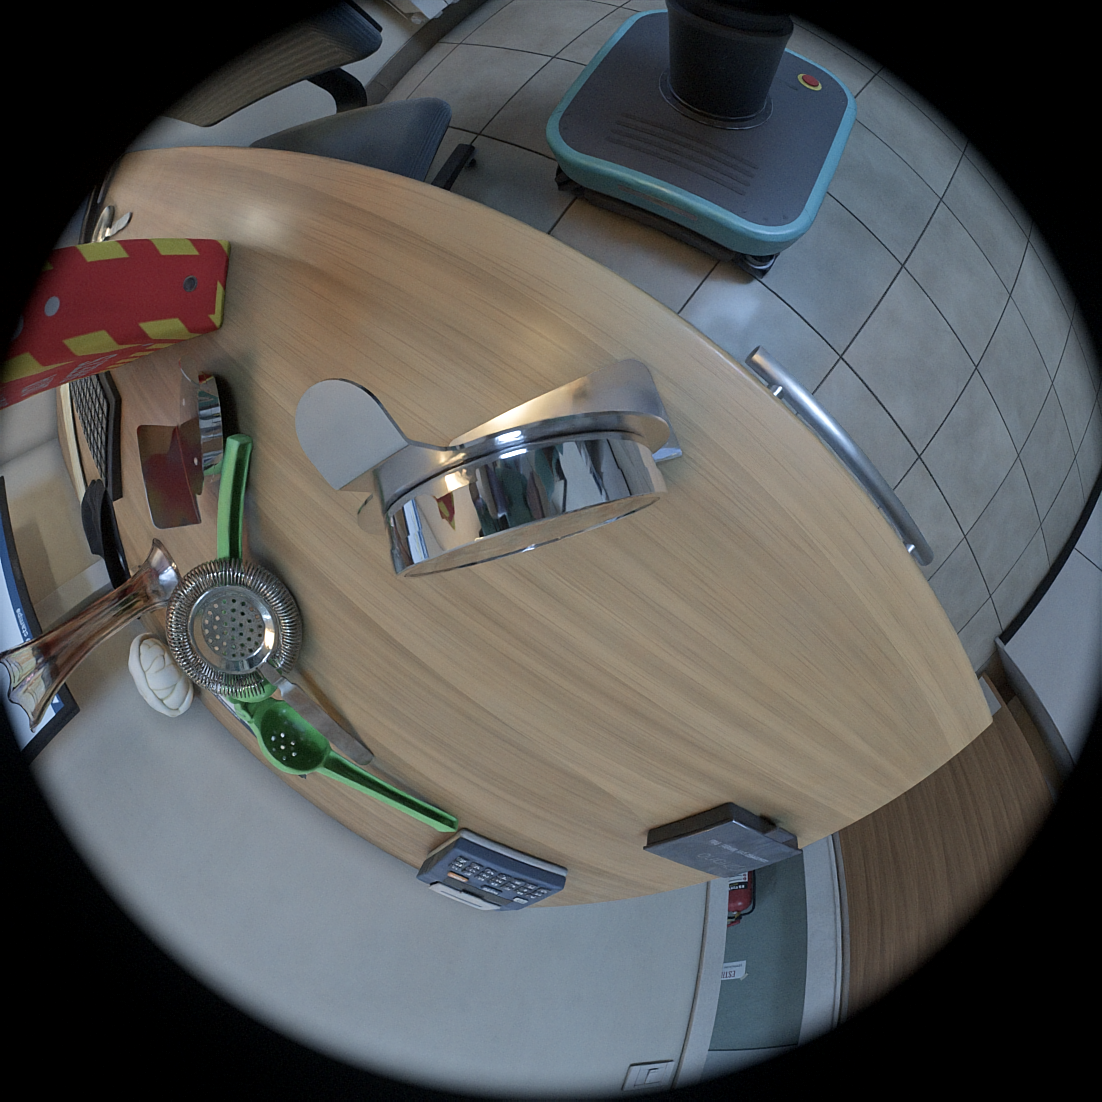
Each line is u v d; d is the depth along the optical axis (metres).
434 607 0.170
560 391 0.120
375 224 0.108
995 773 0.471
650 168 0.413
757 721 0.155
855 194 0.452
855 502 0.109
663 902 0.550
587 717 0.176
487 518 0.060
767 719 0.154
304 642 0.215
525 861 0.268
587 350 0.114
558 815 0.228
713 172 0.390
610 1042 0.223
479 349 0.121
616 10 0.304
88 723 0.220
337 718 0.247
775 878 1.176
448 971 0.296
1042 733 0.395
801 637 0.134
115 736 0.251
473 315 0.117
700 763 0.175
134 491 0.236
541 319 0.113
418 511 0.065
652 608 0.144
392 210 0.105
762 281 0.628
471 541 0.060
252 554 0.197
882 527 0.109
